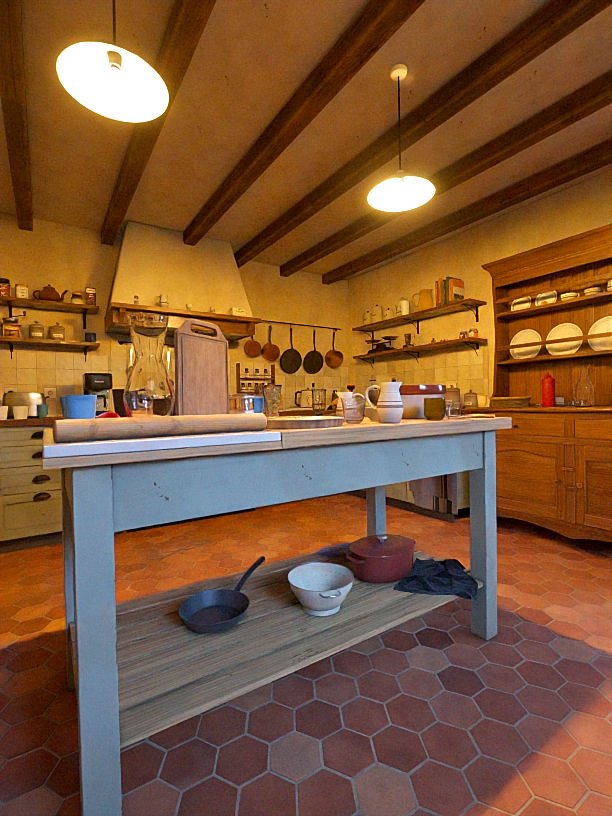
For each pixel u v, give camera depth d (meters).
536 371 3.094
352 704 1.288
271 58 1.763
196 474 0.969
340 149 2.413
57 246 3.298
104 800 0.848
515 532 2.933
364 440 1.200
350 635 1.268
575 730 1.166
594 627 1.692
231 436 0.968
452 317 3.739
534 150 2.449
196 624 1.263
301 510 3.654
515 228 3.222
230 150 2.403
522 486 2.768
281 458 1.100
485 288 3.454
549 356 2.847
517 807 0.946
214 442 0.945
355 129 2.237
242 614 1.328
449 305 3.479
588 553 2.505
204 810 0.954
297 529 3.106
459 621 1.763
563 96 2.011
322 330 4.781
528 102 2.049
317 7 1.536
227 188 2.677
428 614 1.826
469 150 2.441
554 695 1.307
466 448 1.554
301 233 3.601
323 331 4.789
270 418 1.228
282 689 1.361
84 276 3.407
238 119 2.141
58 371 3.295
